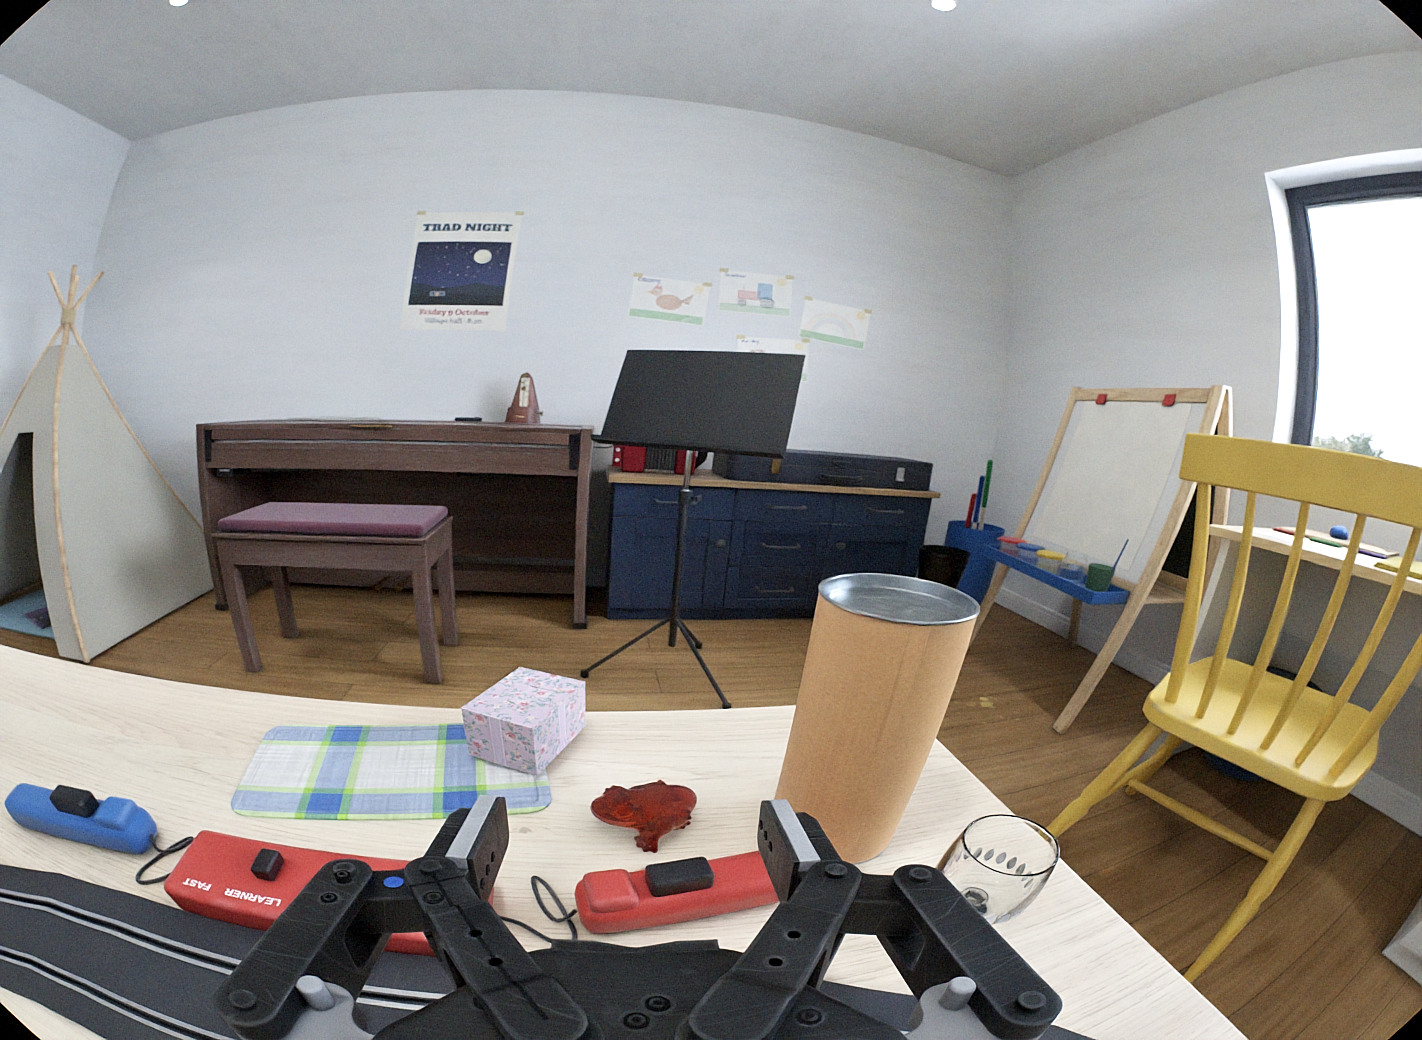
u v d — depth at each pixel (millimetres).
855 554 2044
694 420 1354
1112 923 206
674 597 1462
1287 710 452
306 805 274
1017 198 2129
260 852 190
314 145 1524
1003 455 2438
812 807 282
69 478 1078
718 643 1803
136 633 1235
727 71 1531
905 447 2413
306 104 1433
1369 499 337
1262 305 1109
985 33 1047
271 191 1549
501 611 1917
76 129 802
